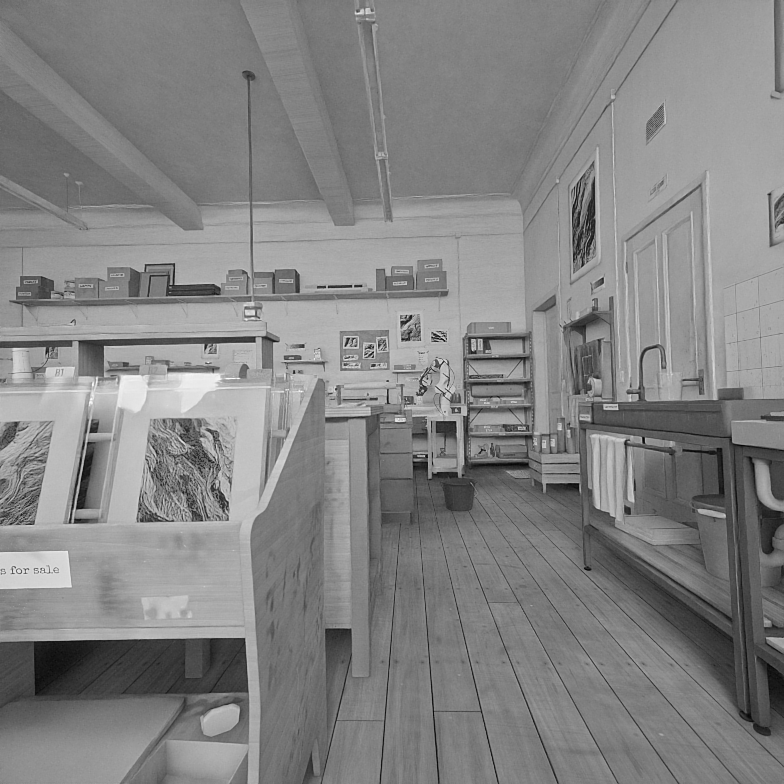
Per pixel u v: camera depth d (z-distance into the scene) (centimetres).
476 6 344.4
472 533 312.4
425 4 341.7
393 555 270.1
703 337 265.3
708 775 111.2
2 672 113.7
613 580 227.9
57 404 95.0
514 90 435.3
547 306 587.0
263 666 70.9
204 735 101.7
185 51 382.6
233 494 88.6
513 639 172.9
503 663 157.3
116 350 680.6
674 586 162.0
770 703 137.0
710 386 257.6
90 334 156.2
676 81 289.0
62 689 149.6
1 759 94.3
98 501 101.3
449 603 204.3
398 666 156.5
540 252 580.3
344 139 507.7
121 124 477.9
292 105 405.0
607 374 391.6
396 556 268.2
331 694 142.5
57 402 95.1
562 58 397.5
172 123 476.5
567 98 443.2
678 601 204.1
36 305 681.5
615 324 374.9
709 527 165.6
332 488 154.1
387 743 121.8
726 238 245.4
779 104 211.6
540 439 479.5
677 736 123.5
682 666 155.0
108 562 71.0
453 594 213.8
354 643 151.3
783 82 208.9
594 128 411.6
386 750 119.4
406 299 666.9
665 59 301.0
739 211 236.0
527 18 356.2
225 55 386.9
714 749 119.2
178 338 156.2
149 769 86.3
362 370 664.3
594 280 415.2
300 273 674.2
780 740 122.5
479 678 149.0
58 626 72.6
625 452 190.2
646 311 327.6
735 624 131.6
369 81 339.4
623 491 184.5
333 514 153.8
